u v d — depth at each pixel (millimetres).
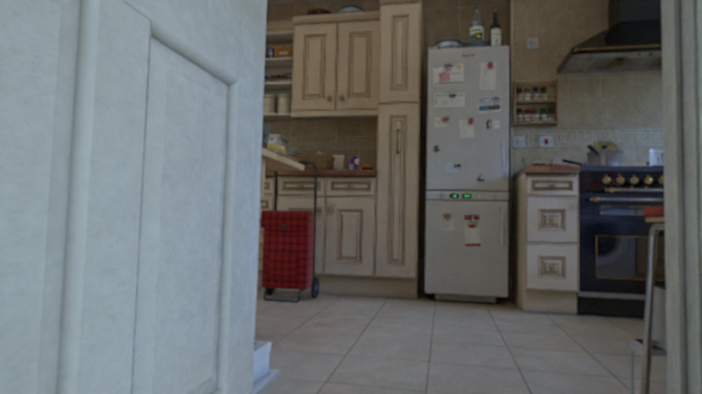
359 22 3758
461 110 3280
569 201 2870
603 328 2541
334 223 3438
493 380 1645
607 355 2005
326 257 3433
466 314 2838
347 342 2112
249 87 944
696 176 827
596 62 3234
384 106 3419
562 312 2893
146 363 638
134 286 601
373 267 3362
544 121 3417
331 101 3762
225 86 868
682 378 846
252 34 955
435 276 3243
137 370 625
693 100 836
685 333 850
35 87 456
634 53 3038
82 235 514
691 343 832
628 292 2789
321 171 3449
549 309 2909
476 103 3263
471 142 3253
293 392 1482
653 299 1274
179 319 711
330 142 4088
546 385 1607
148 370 640
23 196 444
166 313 677
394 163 3380
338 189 3459
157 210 655
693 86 837
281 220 3148
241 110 908
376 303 3143
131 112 590
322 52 3812
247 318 948
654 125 3332
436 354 1954
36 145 458
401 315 2757
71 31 507
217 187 824
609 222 2834
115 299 566
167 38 672
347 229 3417
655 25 3101
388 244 3353
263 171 1461
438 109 3312
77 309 509
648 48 2984
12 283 434
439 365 1803
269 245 3164
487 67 3263
